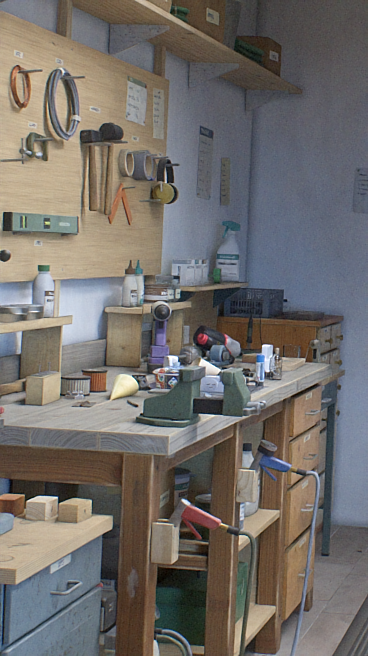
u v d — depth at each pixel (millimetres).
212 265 6115
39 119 4012
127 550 3138
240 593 4344
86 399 3734
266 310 6144
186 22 4825
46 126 4066
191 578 4194
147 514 3132
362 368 6642
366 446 6635
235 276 5992
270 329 6120
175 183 5516
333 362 6456
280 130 6717
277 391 4226
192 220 5775
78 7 4373
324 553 5985
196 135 5782
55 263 4179
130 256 4866
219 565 3905
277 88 6477
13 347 4009
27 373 3971
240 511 4183
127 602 3136
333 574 5663
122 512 3141
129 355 4679
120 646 3137
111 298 4824
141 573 3132
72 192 4293
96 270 4533
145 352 5127
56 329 3960
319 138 6688
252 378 4479
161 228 5207
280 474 4535
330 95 6682
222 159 6199
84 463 3168
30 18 4032
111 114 4613
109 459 3159
